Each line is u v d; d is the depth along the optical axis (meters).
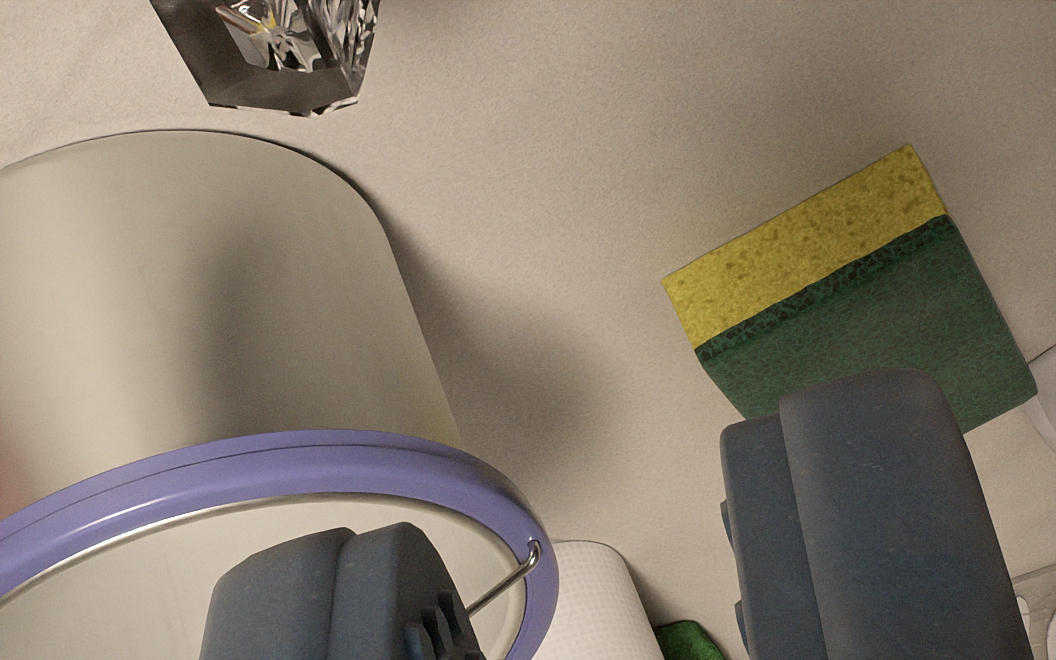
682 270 0.483
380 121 0.419
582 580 0.551
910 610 0.099
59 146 0.399
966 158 0.485
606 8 0.414
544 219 0.457
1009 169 0.493
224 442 0.350
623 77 0.431
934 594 0.100
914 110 0.467
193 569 0.462
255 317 0.377
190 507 0.347
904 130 0.471
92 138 0.400
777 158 0.465
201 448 0.349
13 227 0.385
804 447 0.111
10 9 0.371
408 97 0.416
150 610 0.456
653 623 0.607
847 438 0.111
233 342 0.372
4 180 0.391
